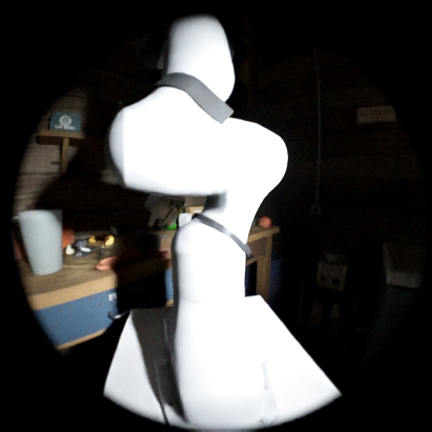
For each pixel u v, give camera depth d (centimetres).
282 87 167.0
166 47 23.7
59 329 39.0
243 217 23.4
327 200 154.5
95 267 51.8
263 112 184.0
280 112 172.2
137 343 32.3
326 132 147.9
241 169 22.6
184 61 21.1
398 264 71.1
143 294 57.3
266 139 24.0
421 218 109.3
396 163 117.4
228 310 24.0
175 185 20.9
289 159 172.7
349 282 117.3
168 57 22.8
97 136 73.3
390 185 122.2
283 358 29.4
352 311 105.8
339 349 115.8
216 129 20.5
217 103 21.1
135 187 20.4
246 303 46.8
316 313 127.7
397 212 120.9
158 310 43.3
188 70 20.5
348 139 137.6
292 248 180.3
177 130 18.3
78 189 83.5
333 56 131.3
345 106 134.8
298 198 171.2
